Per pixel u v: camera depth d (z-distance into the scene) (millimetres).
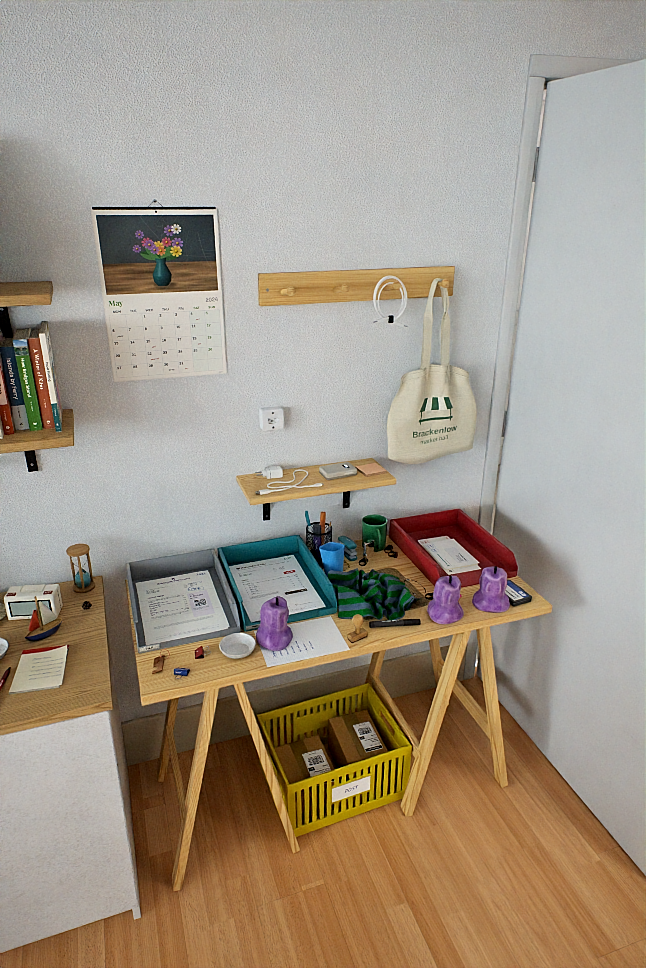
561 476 1971
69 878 1607
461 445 2089
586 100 1695
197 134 1591
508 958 1676
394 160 1767
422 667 2502
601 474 1811
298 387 1921
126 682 2110
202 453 1901
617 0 1805
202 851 1936
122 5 1453
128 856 1644
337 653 1631
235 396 1869
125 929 1739
